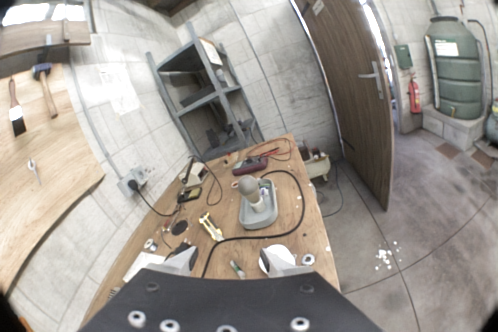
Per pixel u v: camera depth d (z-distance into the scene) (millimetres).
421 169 1096
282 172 619
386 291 536
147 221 579
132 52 748
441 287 279
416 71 1259
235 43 1466
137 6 765
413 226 764
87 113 429
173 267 77
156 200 731
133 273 370
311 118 1769
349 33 701
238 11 1288
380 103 747
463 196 554
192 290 53
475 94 493
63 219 257
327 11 765
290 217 409
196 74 1642
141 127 767
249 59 1539
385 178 942
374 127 926
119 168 574
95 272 287
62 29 183
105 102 547
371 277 678
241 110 1801
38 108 193
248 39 1419
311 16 1037
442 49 652
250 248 368
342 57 960
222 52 1311
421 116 1511
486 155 472
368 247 874
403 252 672
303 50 1440
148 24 921
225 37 1438
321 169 1631
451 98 827
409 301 379
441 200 720
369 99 860
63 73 298
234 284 62
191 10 1280
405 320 295
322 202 1488
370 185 1266
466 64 445
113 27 560
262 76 1613
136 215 584
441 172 892
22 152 131
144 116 805
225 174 813
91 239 338
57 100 278
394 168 1338
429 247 552
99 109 512
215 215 545
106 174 499
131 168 641
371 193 1267
